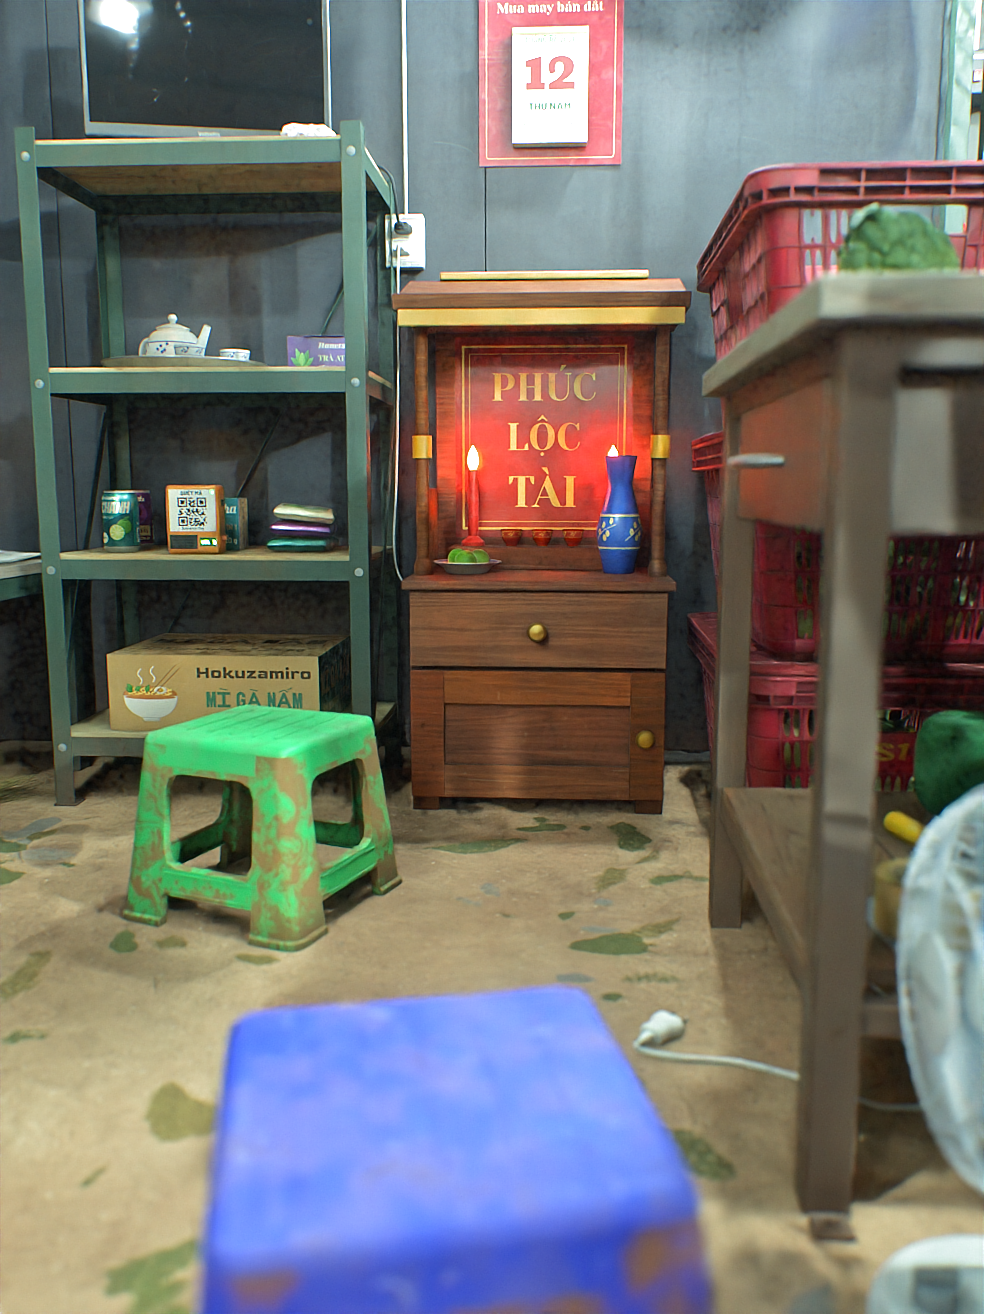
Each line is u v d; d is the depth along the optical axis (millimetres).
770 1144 1006
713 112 2148
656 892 1631
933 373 843
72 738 2053
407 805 2075
